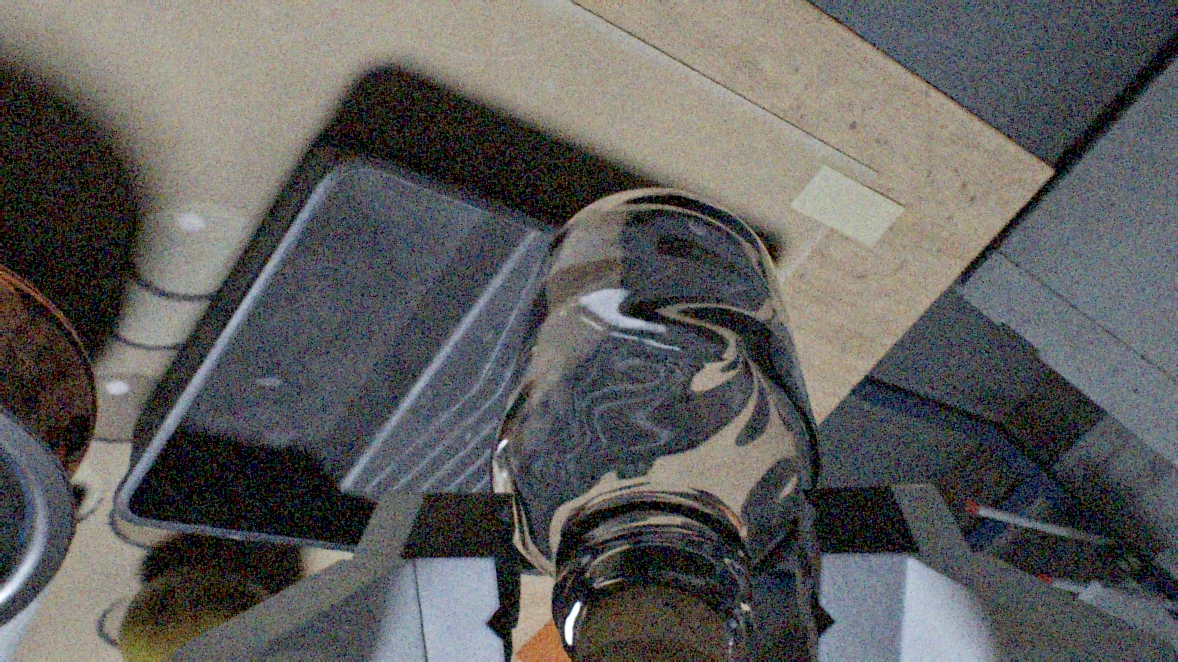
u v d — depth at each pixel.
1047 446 2.287
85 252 0.357
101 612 0.463
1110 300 1.668
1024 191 0.524
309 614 0.100
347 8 0.339
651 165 0.425
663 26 0.388
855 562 0.109
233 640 0.096
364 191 0.381
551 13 0.367
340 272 0.399
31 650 0.462
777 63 0.418
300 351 0.415
